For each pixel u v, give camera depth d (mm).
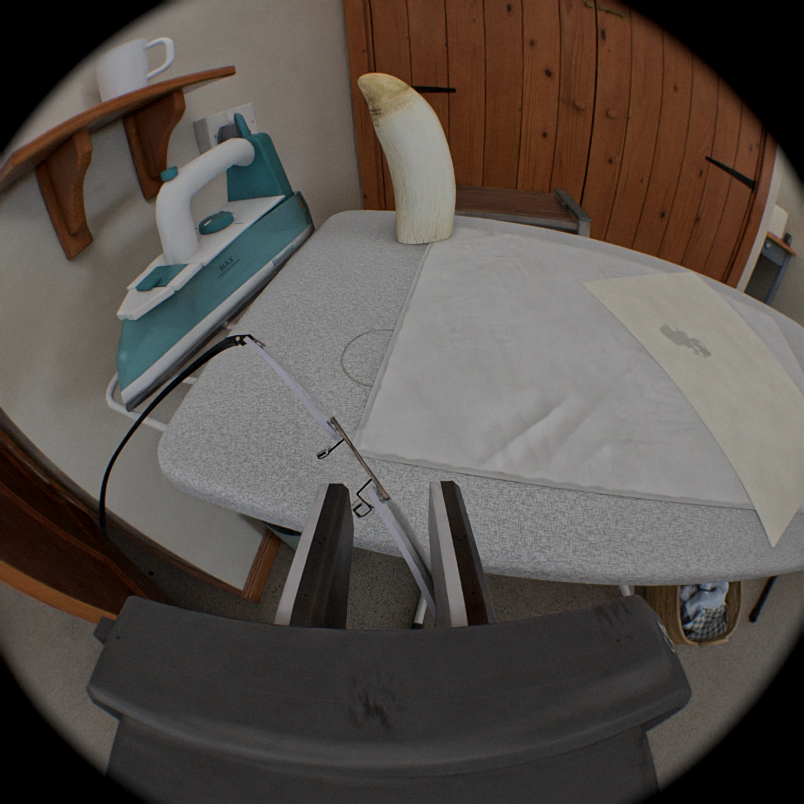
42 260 255
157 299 237
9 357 238
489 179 1068
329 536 86
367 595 939
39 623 741
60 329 314
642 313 267
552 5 458
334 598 76
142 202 388
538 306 272
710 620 638
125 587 673
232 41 370
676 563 144
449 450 198
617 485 176
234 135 460
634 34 422
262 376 241
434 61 758
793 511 135
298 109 682
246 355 256
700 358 231
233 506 195
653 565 147
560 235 358
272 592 945
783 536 129
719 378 217
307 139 773
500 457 193
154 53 243
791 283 919
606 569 152
